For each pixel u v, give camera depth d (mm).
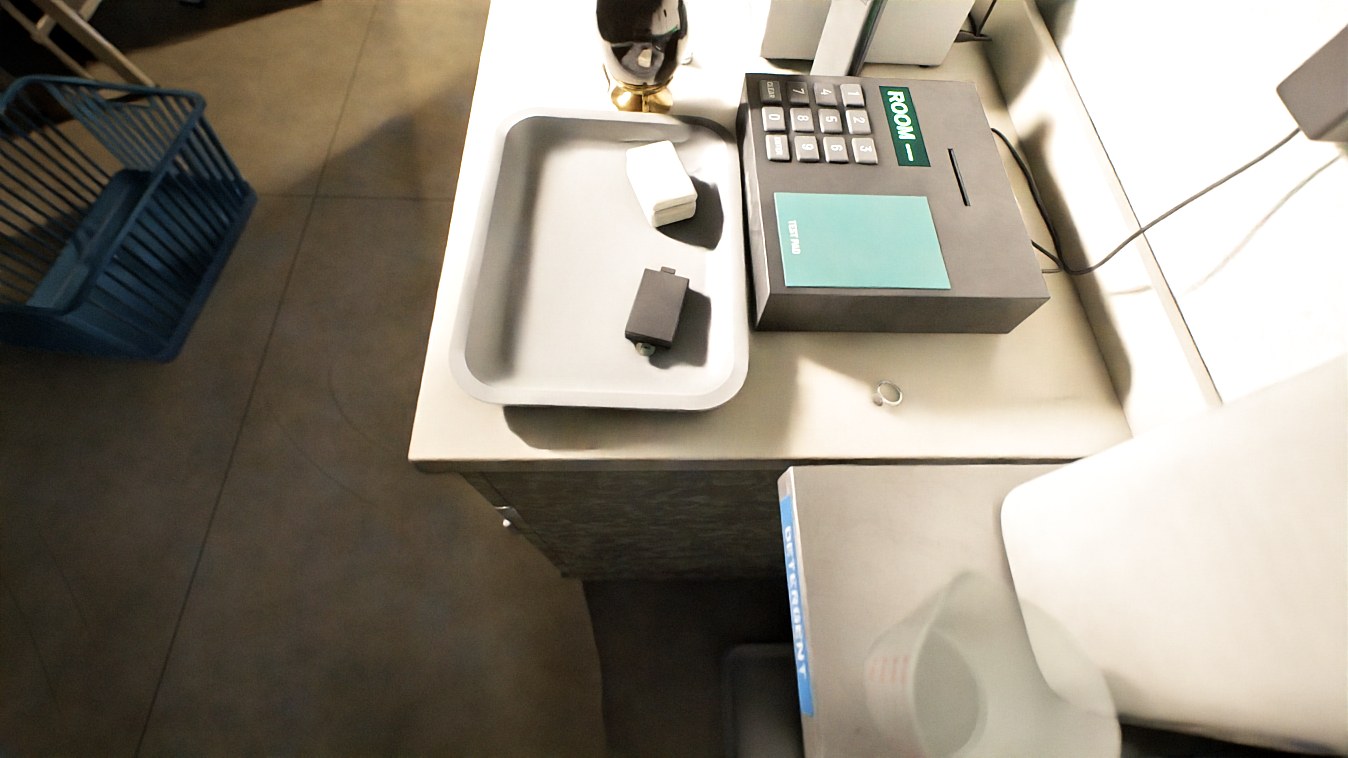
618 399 380
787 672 1178
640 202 468
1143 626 225
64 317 1127
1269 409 184
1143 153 427
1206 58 380
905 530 317
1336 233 308
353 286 1504
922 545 314
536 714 1120
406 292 1506
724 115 532
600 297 435
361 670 1133
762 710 1146
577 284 439
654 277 429
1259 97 347
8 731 1055
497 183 453
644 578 1187
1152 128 420
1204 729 214
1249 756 267
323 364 1405
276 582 1190
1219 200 371
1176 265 400
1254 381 349
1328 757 261
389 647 1153
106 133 1462
